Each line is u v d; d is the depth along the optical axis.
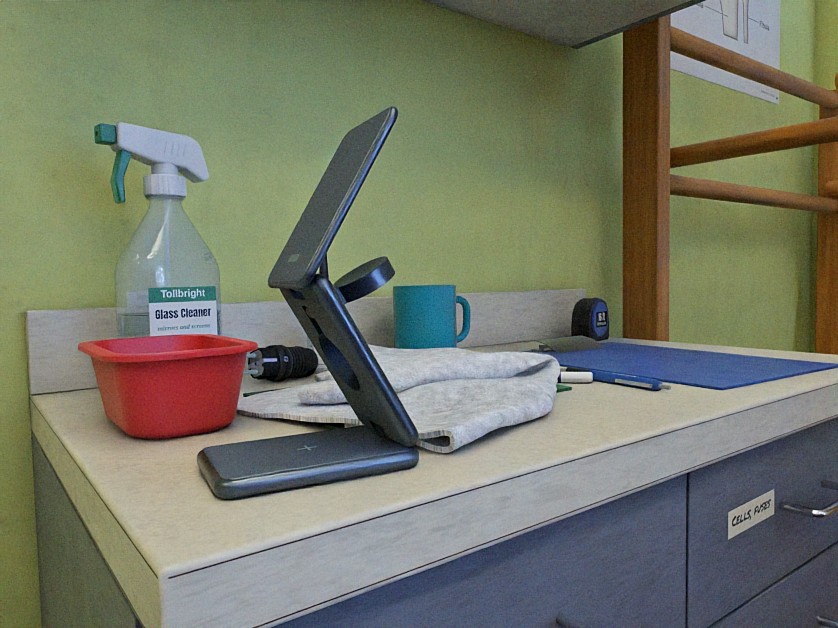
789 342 1.609
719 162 1.369
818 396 0.577
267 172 0.746
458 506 0.316
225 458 0.334
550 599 0.399
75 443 0.413
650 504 0.463
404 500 0.297
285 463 0.323
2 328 0.593
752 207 1.466
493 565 0.367
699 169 1.321
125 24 0.648
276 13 0.746
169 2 0.673
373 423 0.382
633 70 1.043
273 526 0.268
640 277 1.051
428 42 0.882
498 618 0.371
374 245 0.840
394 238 0.859
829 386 0.591
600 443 0.390
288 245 0.369
